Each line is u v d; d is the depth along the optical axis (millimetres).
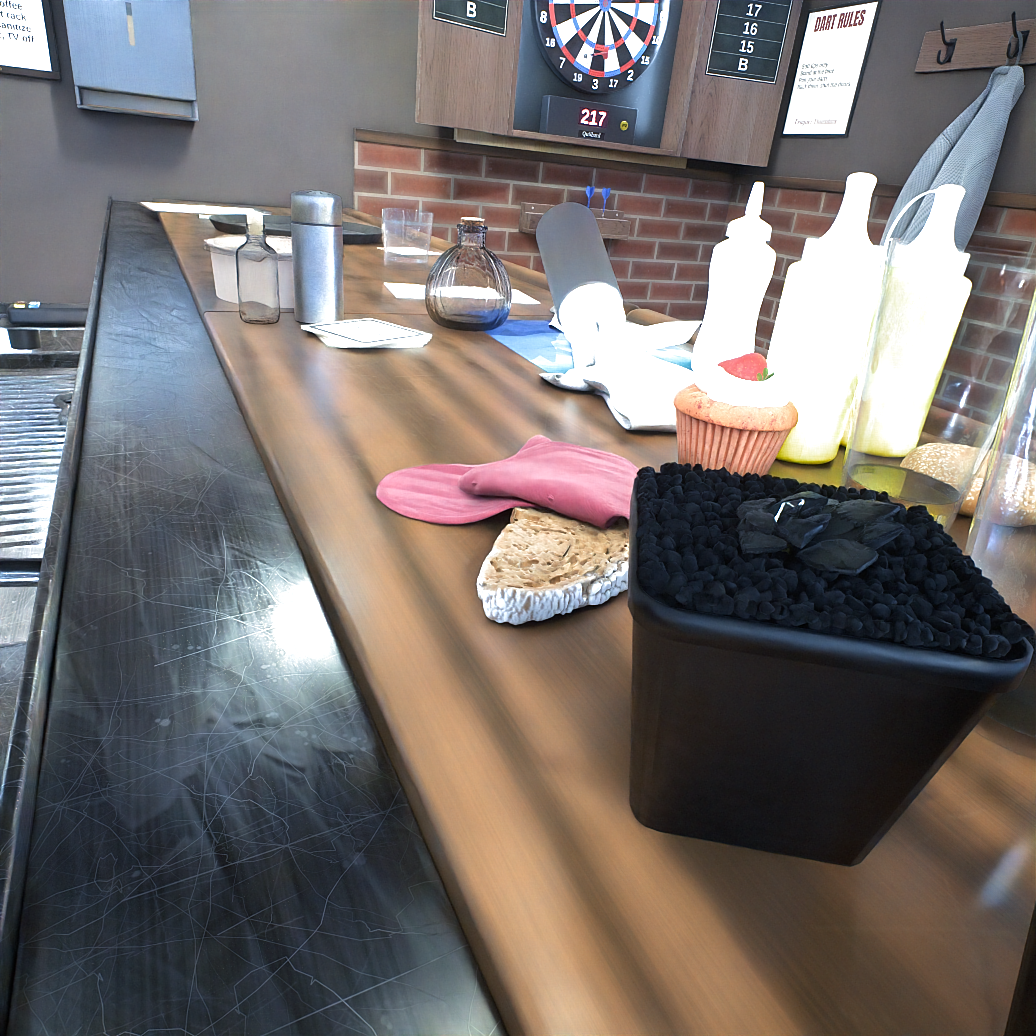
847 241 456
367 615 291
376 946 182
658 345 834
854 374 481
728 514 210
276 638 292
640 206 2711
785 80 2583
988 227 2008
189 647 281
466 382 618
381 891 195
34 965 170
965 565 190
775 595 170
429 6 1969
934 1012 168
